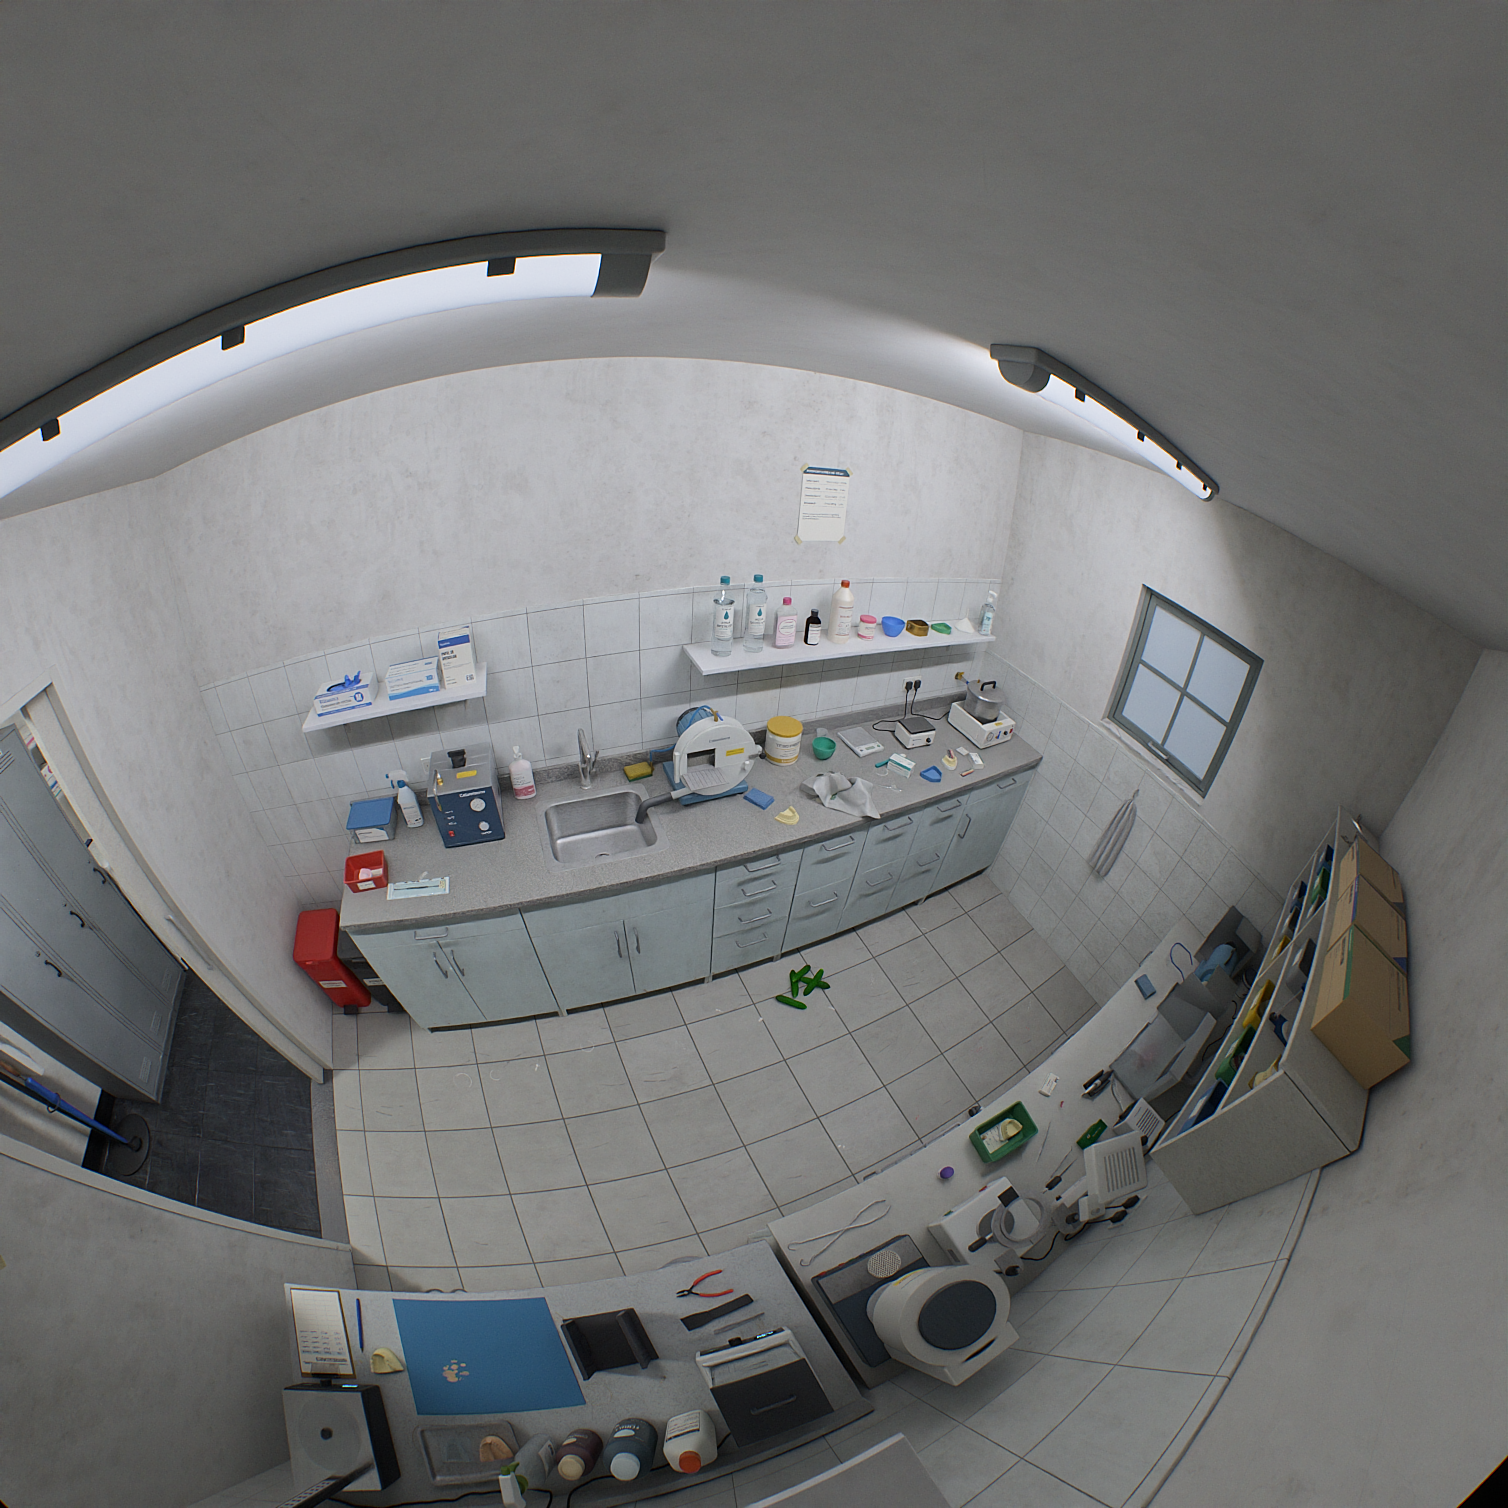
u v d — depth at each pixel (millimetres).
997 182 155
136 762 752
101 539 528
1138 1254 357
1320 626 870
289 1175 916
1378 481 189
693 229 335
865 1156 1549
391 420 1164
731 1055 1996
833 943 2547
